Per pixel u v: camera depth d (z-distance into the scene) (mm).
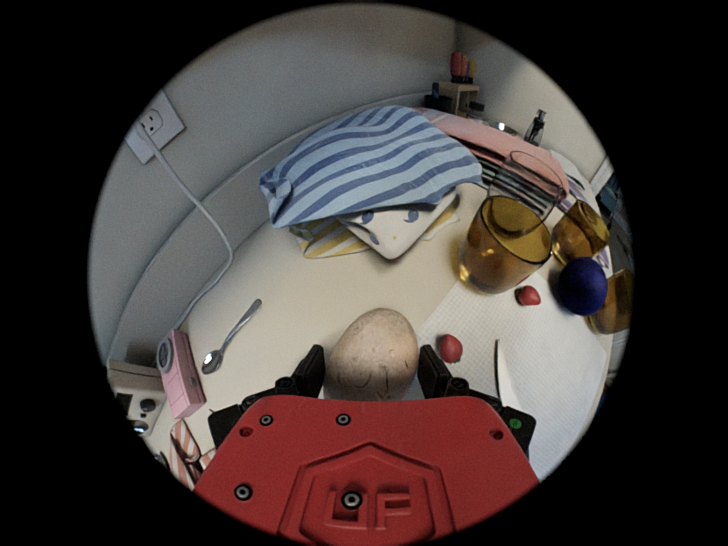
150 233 135
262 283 218
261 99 151
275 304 201
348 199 151
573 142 224
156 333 177
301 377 87
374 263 208
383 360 104
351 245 219
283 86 156
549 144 313
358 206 149
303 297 201
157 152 64
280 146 212
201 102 97
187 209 170
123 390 69
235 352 178
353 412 50
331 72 180
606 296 80
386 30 143
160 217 139
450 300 175
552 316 141
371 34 143
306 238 230
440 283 185
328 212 150
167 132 87
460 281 182
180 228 162
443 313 170
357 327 123
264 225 272
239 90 121
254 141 190
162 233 152
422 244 211
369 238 160
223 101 117
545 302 150
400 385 103
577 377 96
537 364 123
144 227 123
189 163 137
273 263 231
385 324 120
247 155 197
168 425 123
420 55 233
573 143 227
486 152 202
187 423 130
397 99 294
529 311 151
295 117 208
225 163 179
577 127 172
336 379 106
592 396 72
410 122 174
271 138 206
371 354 106
